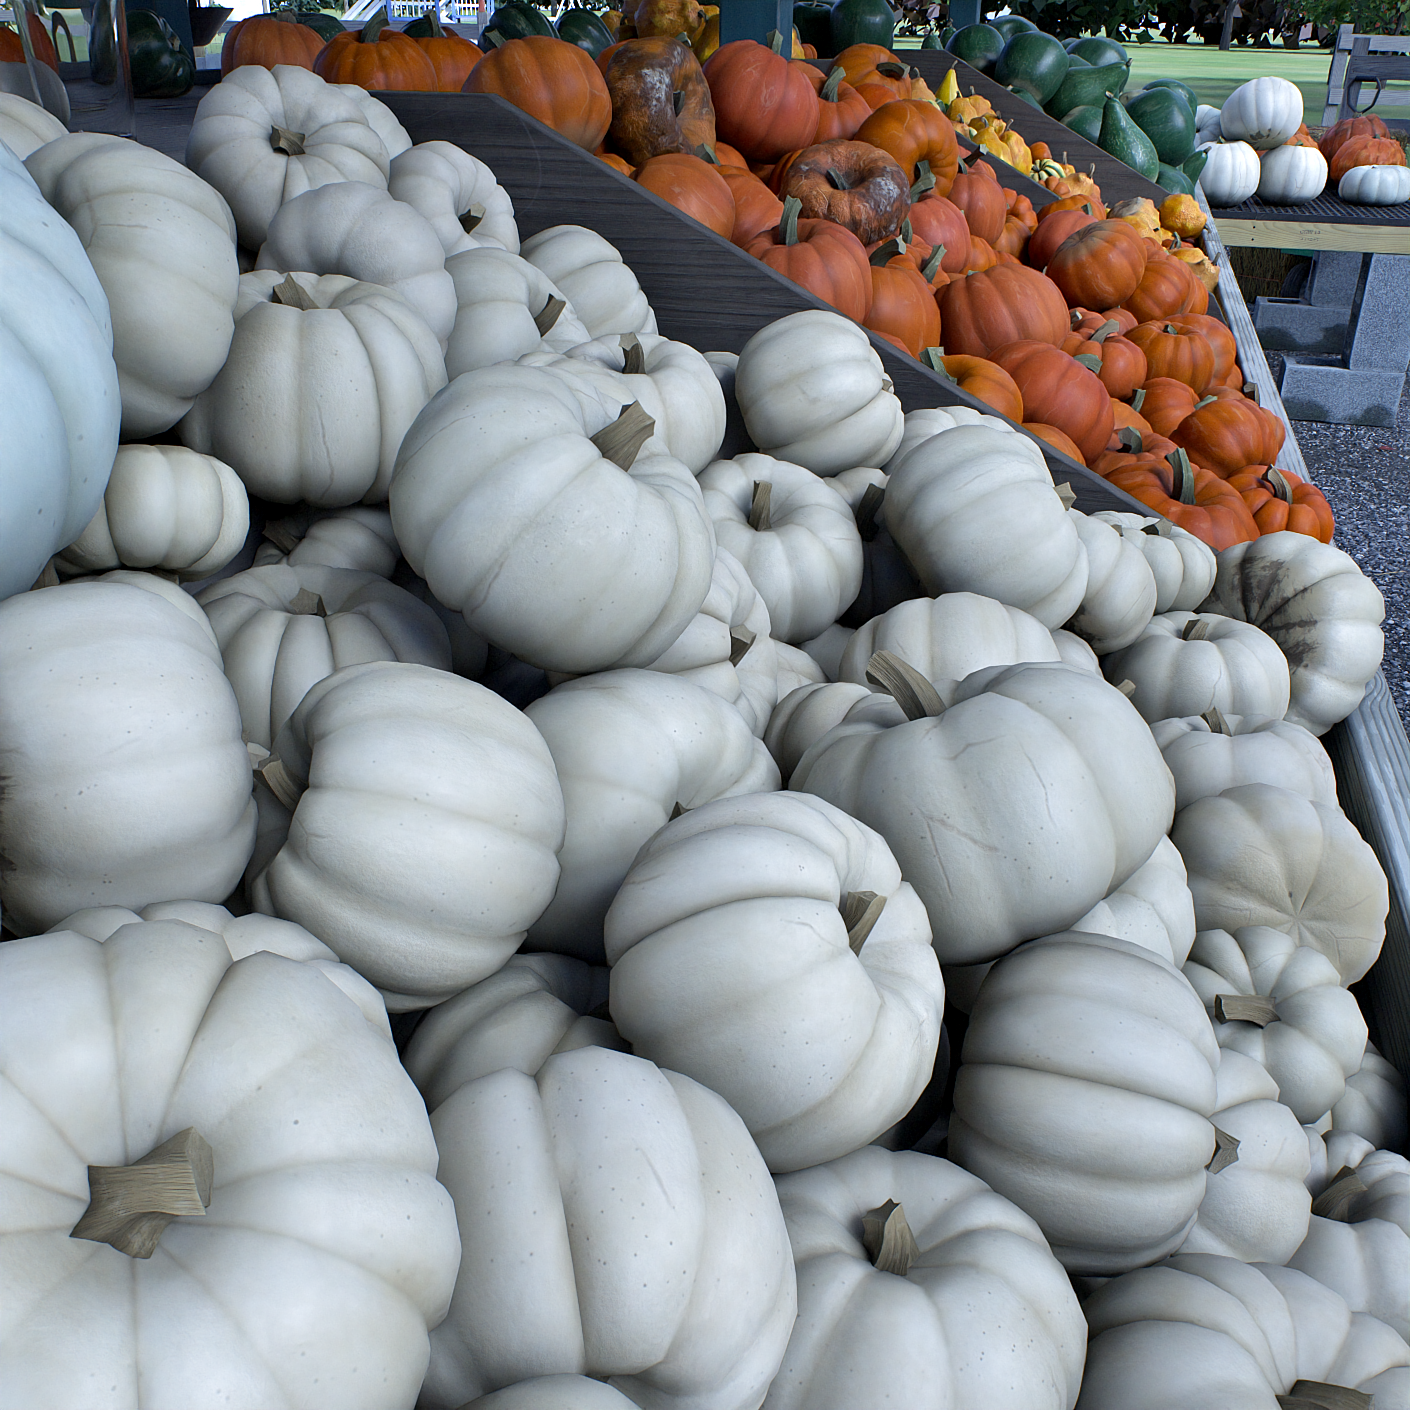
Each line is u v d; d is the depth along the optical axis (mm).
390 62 1282
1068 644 786
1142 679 817
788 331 827
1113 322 1364
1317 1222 523
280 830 433
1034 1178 411
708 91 1315
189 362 549
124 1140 242
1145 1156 400
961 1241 388
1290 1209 487
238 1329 223
